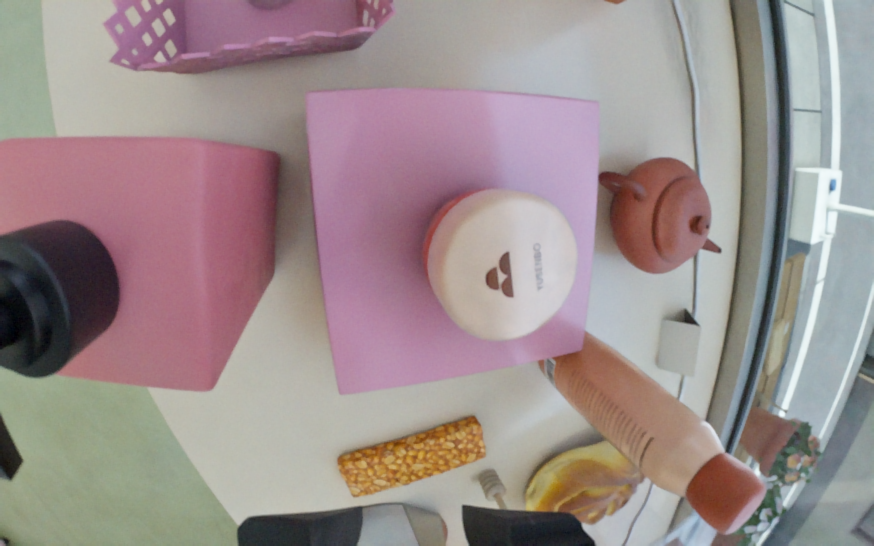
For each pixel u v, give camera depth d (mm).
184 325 90
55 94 139
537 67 223
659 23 237
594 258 278
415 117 165
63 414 688
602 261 281
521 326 153
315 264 220
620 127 252
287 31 174
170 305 86
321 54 186
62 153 67
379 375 198
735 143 295
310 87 190
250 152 129
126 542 844
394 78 201
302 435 250
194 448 228
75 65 139
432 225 159
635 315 310
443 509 315
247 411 233
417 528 274
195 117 175
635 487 308
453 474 303
